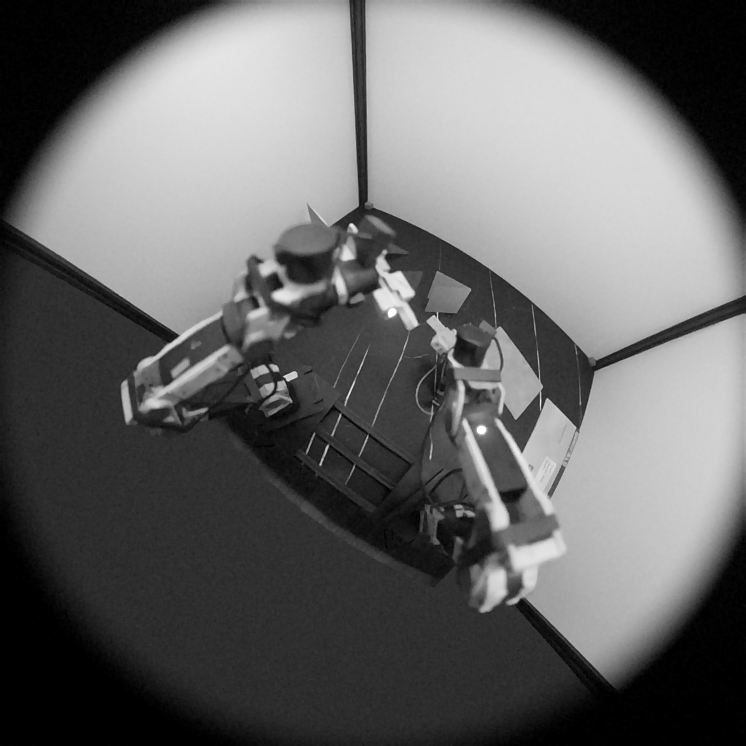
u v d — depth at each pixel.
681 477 0.169
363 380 0.648
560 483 0.538
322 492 1.319
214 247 0.462
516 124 0.258
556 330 0.699
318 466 0.568
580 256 0.431
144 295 0.348
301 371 0.617
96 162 0.111
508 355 0.668
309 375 0.614
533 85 0.166
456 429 0.322
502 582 0.140
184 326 0.527
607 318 0.488
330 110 0.361
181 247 0.370
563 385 0.642
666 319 0.298
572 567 0.281
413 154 0.509
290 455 0.568
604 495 0.338
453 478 0.543
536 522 0.150
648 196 0.177
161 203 0.253
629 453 0.328
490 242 0.656
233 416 1.436
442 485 0.538
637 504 0.234
